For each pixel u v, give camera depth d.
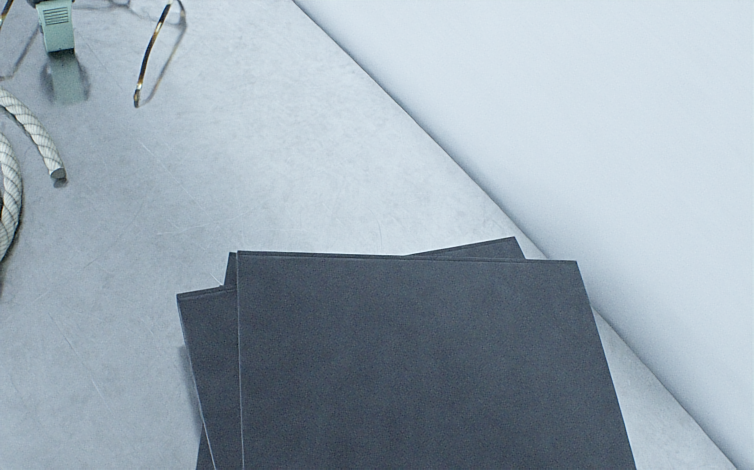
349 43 0.528
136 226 0.383
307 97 0.484
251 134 0.448
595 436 0.331
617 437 0.335
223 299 0.325
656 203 0.375
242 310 0.315
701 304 0.383
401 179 0.465
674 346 0.416
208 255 0.386
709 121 0.321
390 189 0.457
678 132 0.340
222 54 0.485
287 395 0.297
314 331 0.320
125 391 0.327
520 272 0.379
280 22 0.525
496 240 0.399
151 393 0.331
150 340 0.347
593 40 0.353
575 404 0.339
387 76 0.512
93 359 0.331
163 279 0.369
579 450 0.324
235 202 0.413
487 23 0.407
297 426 0.291
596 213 0.417
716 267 0.361
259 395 0.294
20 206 0.361
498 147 0.458
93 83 0.434
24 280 0.342
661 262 0.393
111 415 0.318
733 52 0.292
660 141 0.352
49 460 0.296
